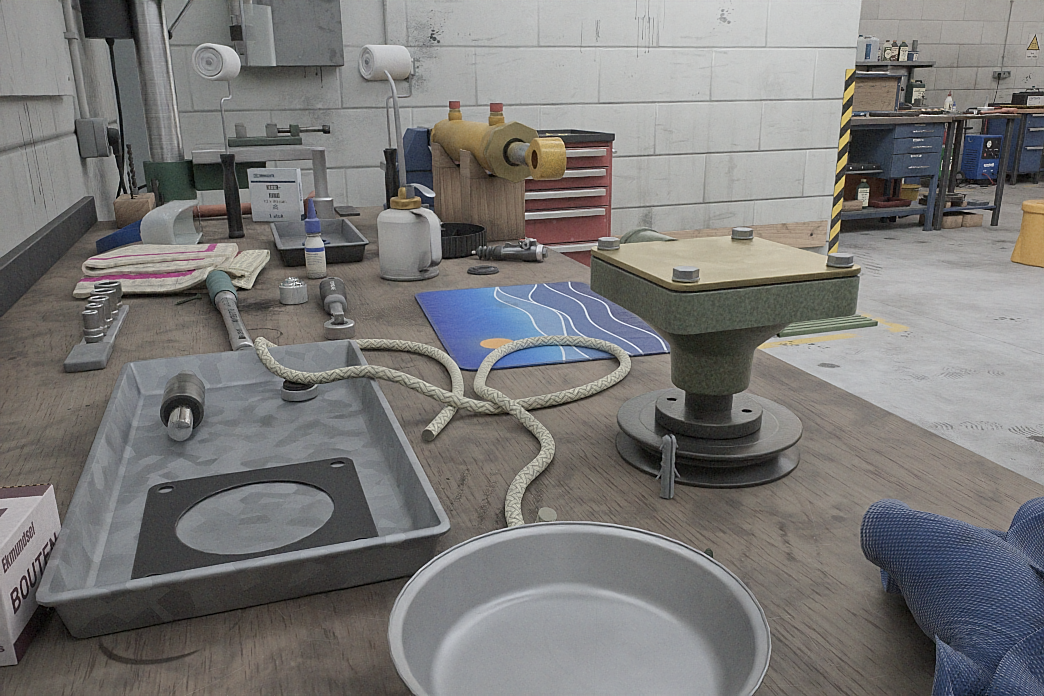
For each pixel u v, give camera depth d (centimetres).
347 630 38.9
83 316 80.8
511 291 102.7
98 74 202.6
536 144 111.1
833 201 450.6
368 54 142.2
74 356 76.9
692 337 51.4
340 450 57.7
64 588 39.0
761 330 50.3
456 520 48.8
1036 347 375.1
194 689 35.2
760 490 51.9
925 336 393.6
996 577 32.9
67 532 42.0
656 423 56.7
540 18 373.0
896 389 325.8
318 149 153.3
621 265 52.7
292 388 66.7
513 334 84.7
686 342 52.4
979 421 293.9
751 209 436.1
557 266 118.0
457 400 63.5
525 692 33.1
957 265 546.2
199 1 328.4
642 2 386.0
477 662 34.9
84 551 43.3
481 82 372.6
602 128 397.1
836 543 45.8
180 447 58.6
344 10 346.2
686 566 37.6
